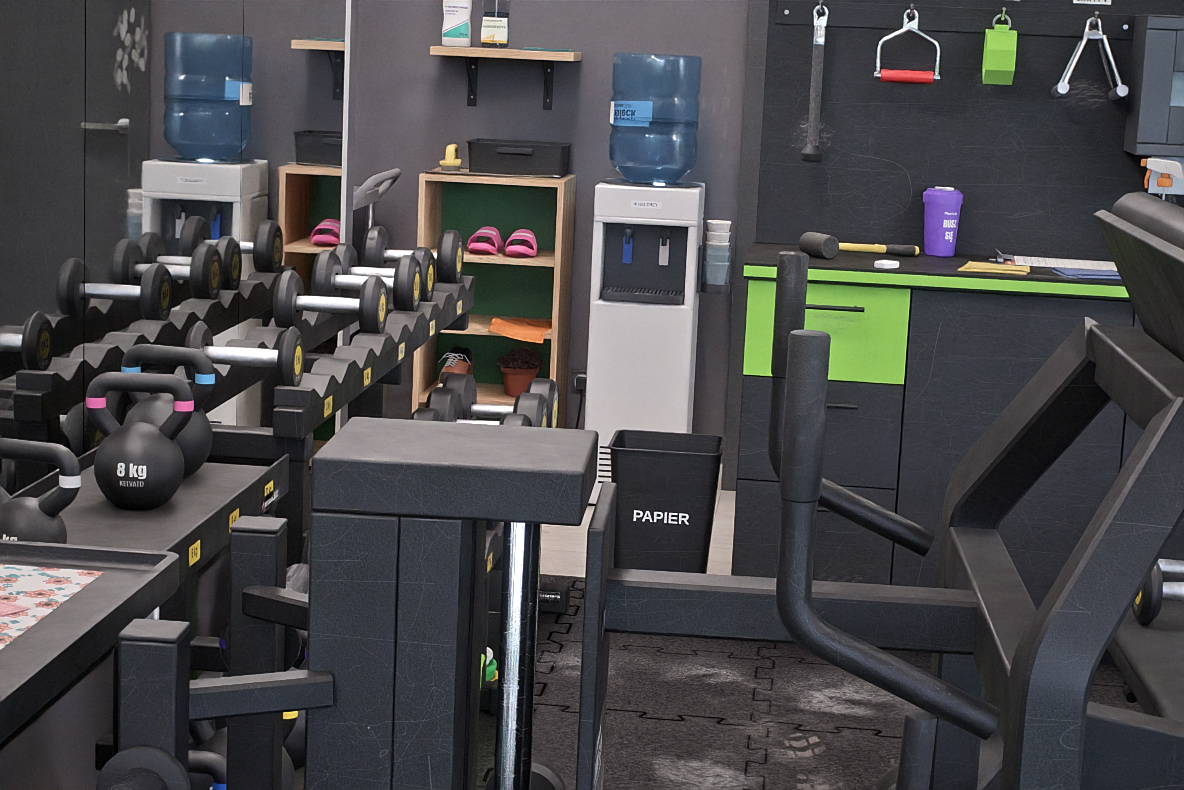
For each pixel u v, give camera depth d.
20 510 2.705
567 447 1.996
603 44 6.784
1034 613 1.916
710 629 1.985
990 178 5.451
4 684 1.905
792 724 4.646
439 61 6.849
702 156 6.807
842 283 5.059
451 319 5.104
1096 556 1.667
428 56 6.850
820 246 5.197
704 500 5.297
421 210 6.596
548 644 5.160
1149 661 3.654
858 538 5.176
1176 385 1.801
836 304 5.089
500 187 6.879
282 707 1.911
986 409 5.091
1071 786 1.659
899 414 5.116
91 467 3.381
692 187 6.511
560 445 2.004
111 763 1.826
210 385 3.285
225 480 3.331
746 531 5.203
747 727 4.613
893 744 4.545
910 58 5.424
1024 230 5.463
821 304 5.093
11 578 2.250
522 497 1.900
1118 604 1.658
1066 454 5.088
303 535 4.600
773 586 1.988
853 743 4.540
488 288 6.937
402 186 6.928
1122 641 3.802
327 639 1.936
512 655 1.959
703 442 5.513
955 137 5.444
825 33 5.359
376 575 1.922
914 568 5.173
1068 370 2.138
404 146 6.906
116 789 1.762
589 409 6.574
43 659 1.922
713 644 5.222
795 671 5.032
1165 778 2.580
